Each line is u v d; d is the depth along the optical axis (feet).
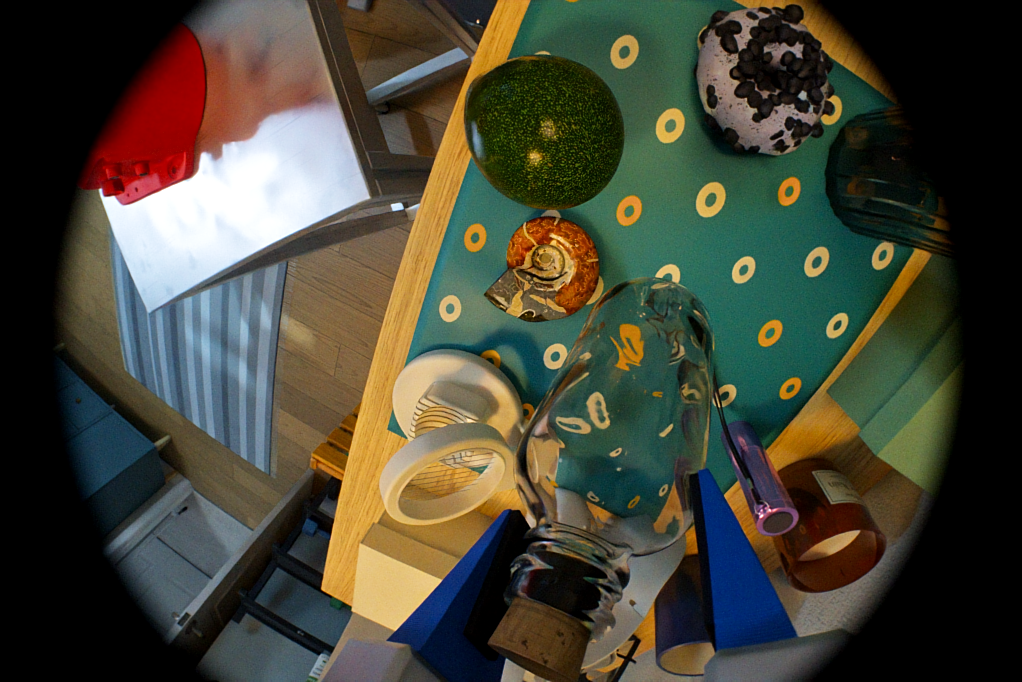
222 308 4.973
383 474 0.735
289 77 0.819
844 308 0.713
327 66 0.797
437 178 0.799
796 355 0.782
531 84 0.431
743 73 0.511
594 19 0.608
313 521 4.788
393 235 4.001
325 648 3.635
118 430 6.284
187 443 6.844
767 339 0.784
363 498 1.309
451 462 0.960
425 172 1.304
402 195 1.094
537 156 0.456
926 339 0.570
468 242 0.843
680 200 0.714
